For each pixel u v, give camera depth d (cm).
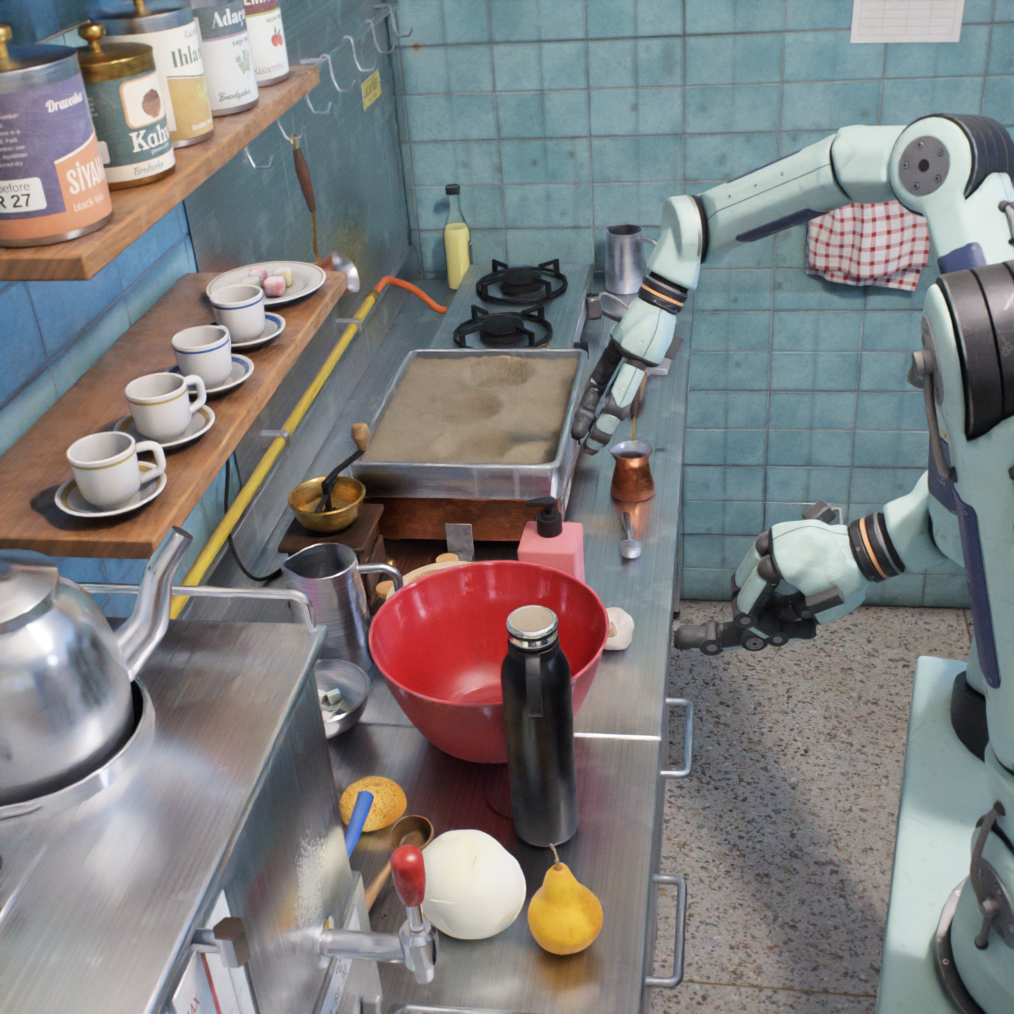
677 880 155.4
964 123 125.8
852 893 247.0
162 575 87.9
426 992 125.1
